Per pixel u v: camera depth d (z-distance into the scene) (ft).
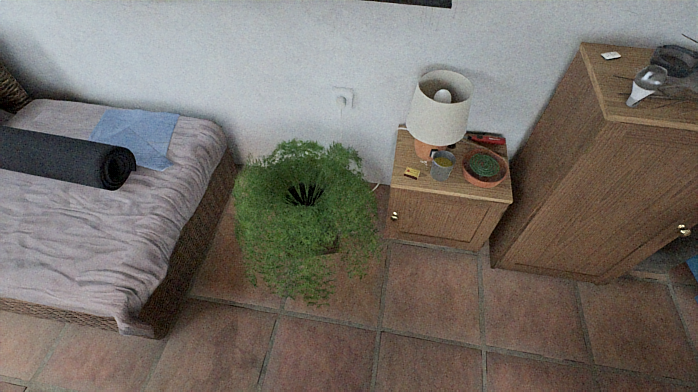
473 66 4.297
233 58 4.776
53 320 4.880
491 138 4.876
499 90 4.494
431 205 4.726
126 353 4.646
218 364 4.582
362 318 4.951
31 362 4.568
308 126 5.538
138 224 4.148
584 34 3.800
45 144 4.216
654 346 4.785
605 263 4.708
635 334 4.873
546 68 4.166
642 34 3.705
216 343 4.731
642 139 3.066
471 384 4.487
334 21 4.142
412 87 4.671
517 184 4.800
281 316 4.954
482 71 4.329
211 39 4.602
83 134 4.959
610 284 5.293
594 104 3.199
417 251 5.570
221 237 5.668
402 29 4.084
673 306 5.110
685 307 5.105
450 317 4.975
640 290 5.244
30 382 4.438
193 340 4.750
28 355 4.616
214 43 4.642
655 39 3.723
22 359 4.587
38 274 3.762
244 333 4.811
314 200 5.033
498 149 4.848
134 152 4.696
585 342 4.808
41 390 4.386
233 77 5.028
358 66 4.558
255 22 4.315
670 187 3.477
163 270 4.317
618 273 4.798
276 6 4.115
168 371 4.527
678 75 3.202
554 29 3.810
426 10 3.874
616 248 4.407
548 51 4.006
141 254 4.001
